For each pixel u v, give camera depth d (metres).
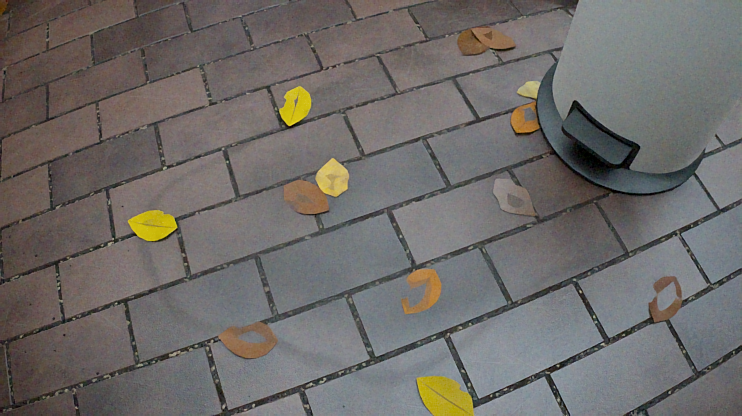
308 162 0.929
